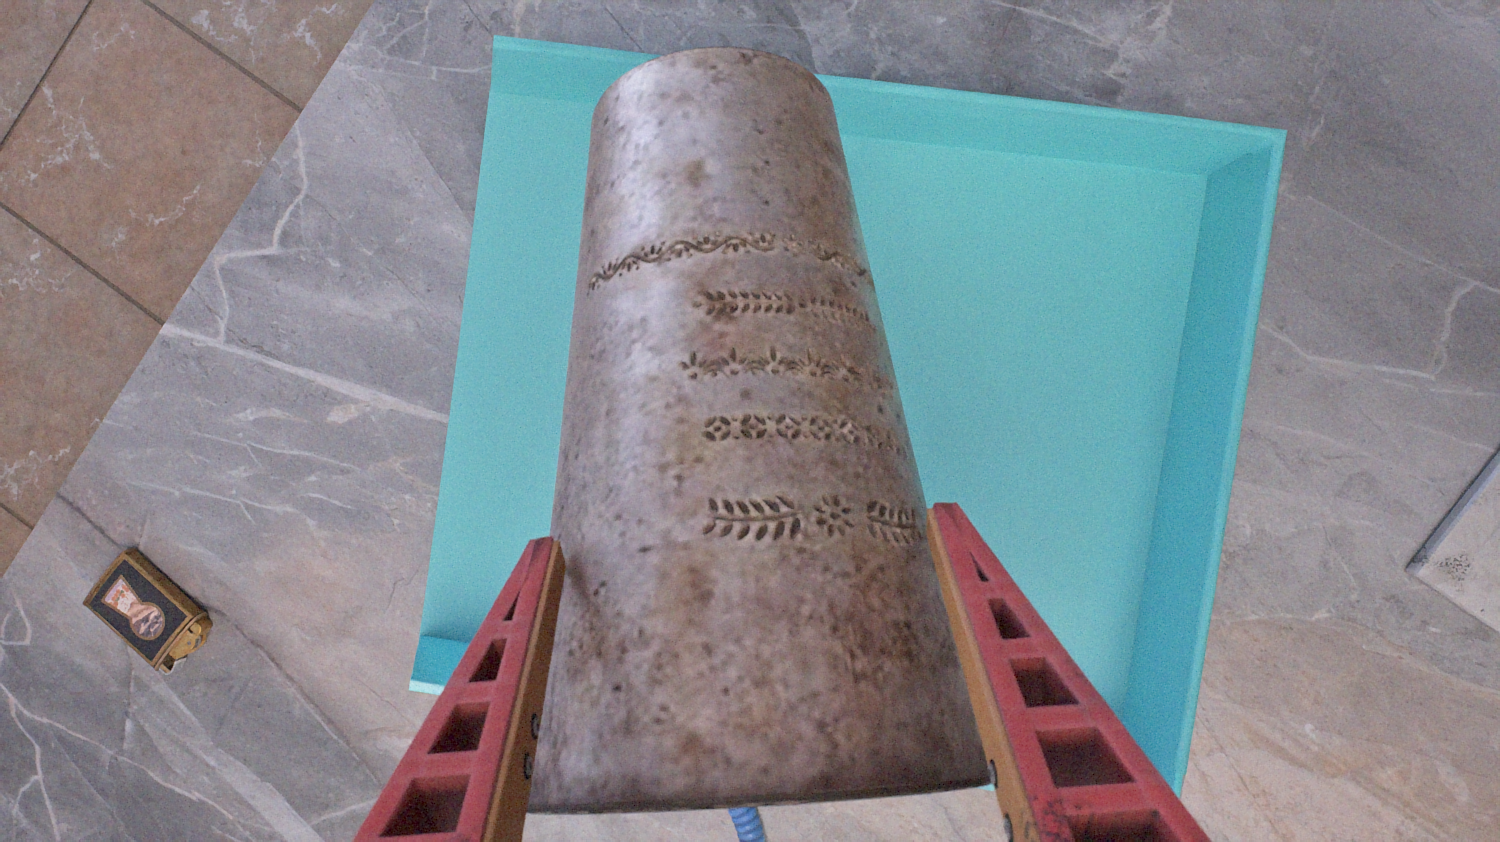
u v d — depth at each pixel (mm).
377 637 572
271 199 570
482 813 120
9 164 1343
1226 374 357
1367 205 519
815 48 541
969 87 535
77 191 1336
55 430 1348
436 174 562
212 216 1320
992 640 136
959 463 415
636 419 170
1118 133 365
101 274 1336
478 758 128
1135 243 406
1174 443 398
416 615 570
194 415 578
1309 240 522
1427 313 518
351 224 567
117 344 1337
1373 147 518
